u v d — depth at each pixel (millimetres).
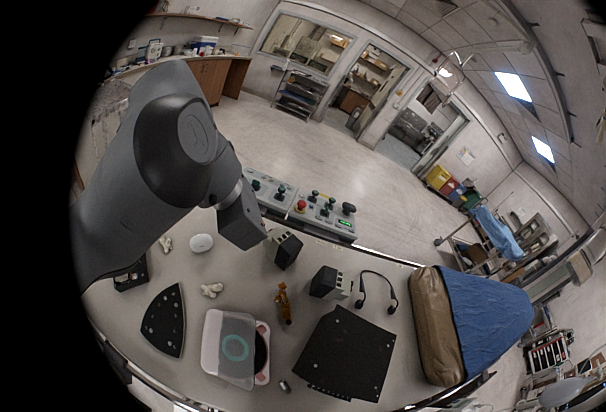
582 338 956
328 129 3396
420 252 2235
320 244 479
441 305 471
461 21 1050
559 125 1303
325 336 223
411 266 707
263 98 2777
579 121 821
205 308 192
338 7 1595
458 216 4614
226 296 239
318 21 1780
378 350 248
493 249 3985
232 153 162
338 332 240
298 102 3018
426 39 2144
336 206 639
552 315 1855
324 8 1552
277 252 329
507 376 1295
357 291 442
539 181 3520
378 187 2803
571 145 1305
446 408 239
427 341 382
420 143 7294
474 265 2289
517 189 4192
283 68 2347
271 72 2413
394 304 476
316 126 3160
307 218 501
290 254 314
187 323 145
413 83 2903
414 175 4611
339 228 553
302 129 2720
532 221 3184
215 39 764
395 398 253
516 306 846
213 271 249
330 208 606
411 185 3859
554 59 514
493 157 4166
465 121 3606
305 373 162
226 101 1929
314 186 1898
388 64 4583
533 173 3751
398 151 5569
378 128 3624
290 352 243
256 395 137
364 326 272
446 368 308
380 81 5077
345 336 241
